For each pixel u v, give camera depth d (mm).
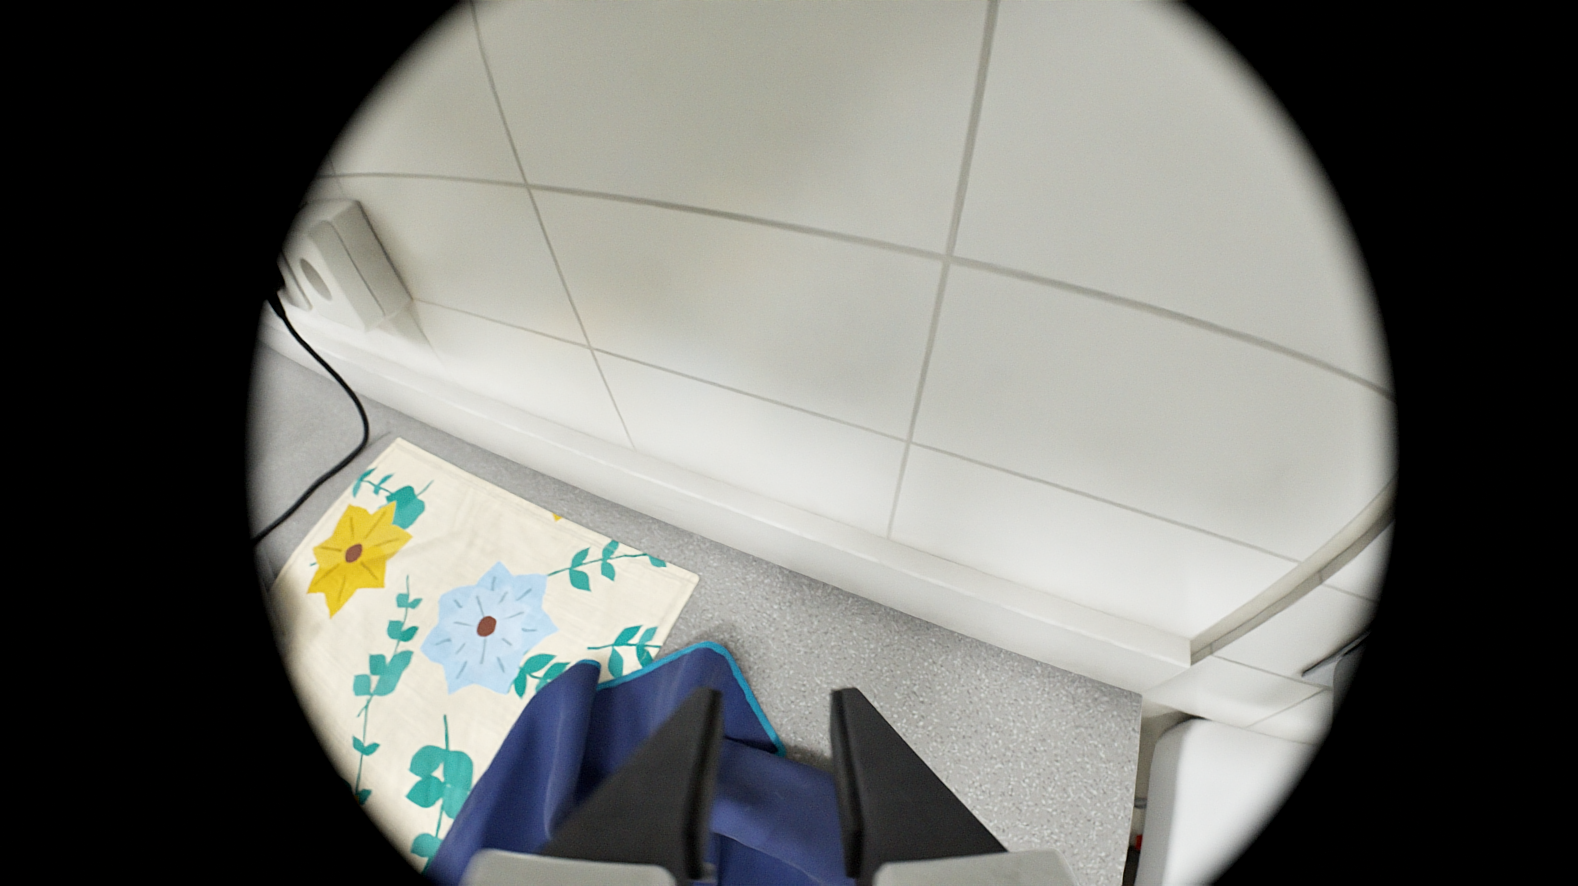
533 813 270
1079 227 150
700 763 77
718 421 305
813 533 335
